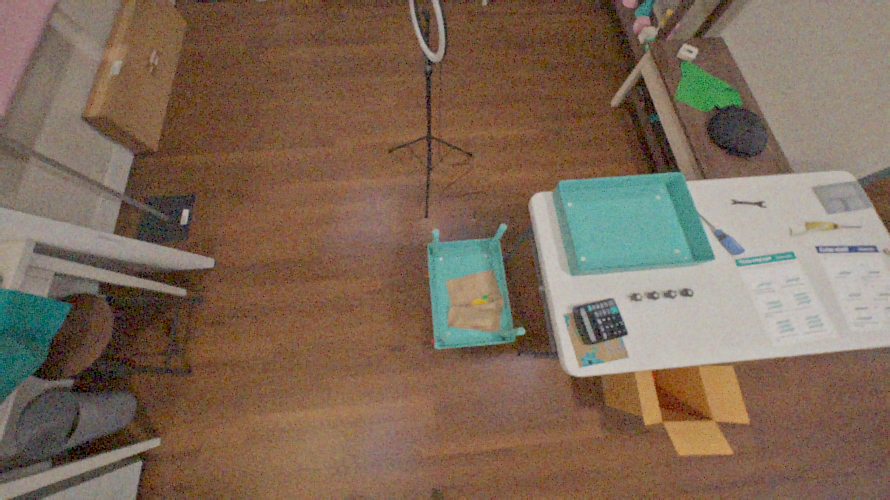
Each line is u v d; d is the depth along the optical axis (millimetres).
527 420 1534
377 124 2096
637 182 1100
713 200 1116
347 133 2069
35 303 1023
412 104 2155
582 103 2181
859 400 1586
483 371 1604
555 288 1004
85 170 1707
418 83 2217
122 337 1631
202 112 2107
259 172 1963
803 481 1468
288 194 1916
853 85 1279
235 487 1427
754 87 1649
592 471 1468
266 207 1886
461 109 2148
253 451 1474
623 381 1415
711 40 1762
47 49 1572
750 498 1443
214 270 1755
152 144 1975
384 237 1834
